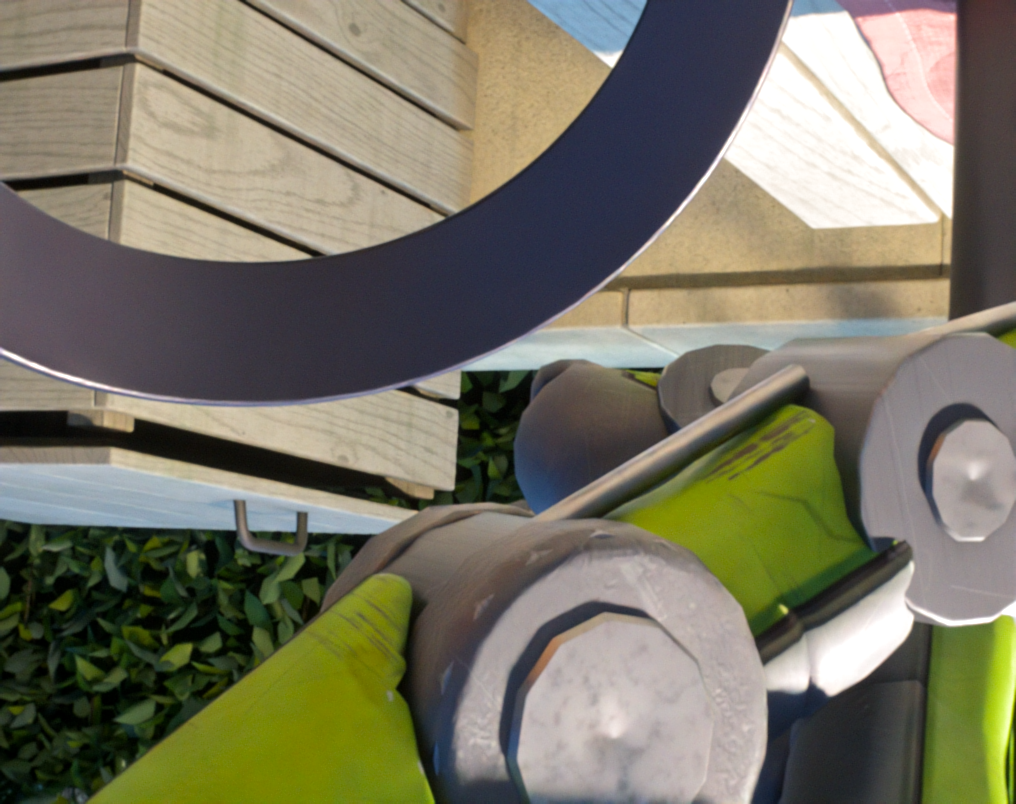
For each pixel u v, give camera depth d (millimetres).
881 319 1998
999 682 135
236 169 1809
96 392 1638
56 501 2071
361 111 2023
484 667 102
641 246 259
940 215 2013
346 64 2037
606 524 107
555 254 262
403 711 102
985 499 119
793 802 127
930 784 122
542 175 261
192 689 2845
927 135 703
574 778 104
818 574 115
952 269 515
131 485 1788
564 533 105
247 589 2984
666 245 2159
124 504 2056
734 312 2077
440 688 102
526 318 264
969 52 517
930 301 1974
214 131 1776
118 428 1673
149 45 1684
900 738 124
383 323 265
